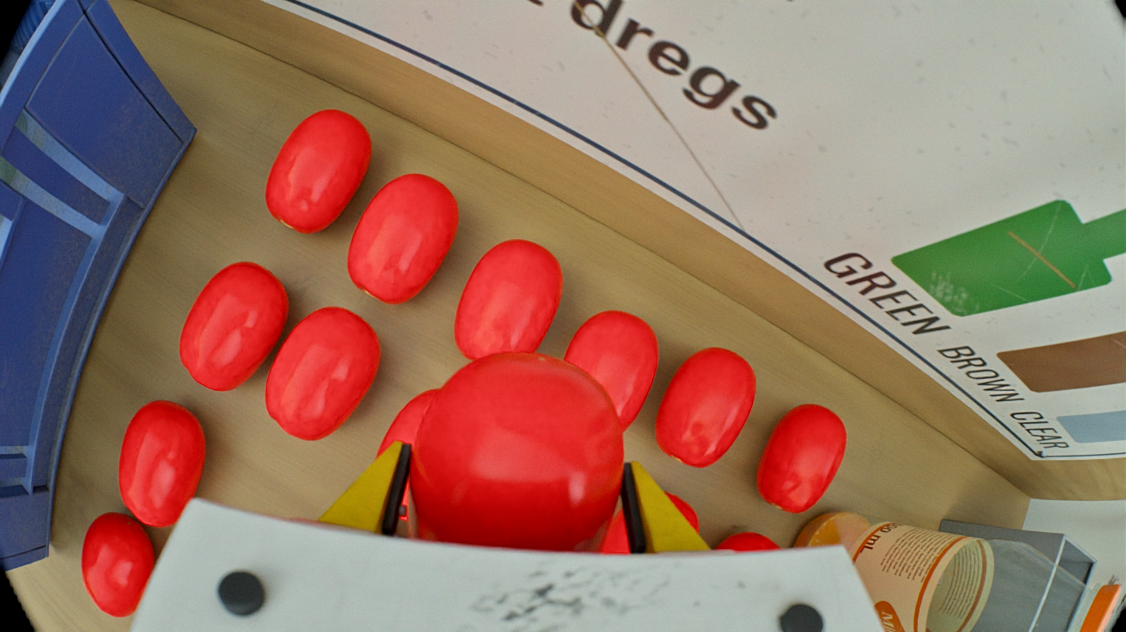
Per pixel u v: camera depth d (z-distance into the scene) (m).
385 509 0.097
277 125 0.271
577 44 0.174
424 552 0.060
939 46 0.104
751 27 0.134
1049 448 0.268
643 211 0.271
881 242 0.194
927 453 0.349
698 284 0.319
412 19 0.195
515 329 0.242
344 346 0.222
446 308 0.281
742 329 0.322
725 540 0.280
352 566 0.056
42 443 0.183
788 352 0.328
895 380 0.310
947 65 0.107
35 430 0.172
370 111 0.286
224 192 0.258
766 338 0.325
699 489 0.299
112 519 0.188
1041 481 0.331
